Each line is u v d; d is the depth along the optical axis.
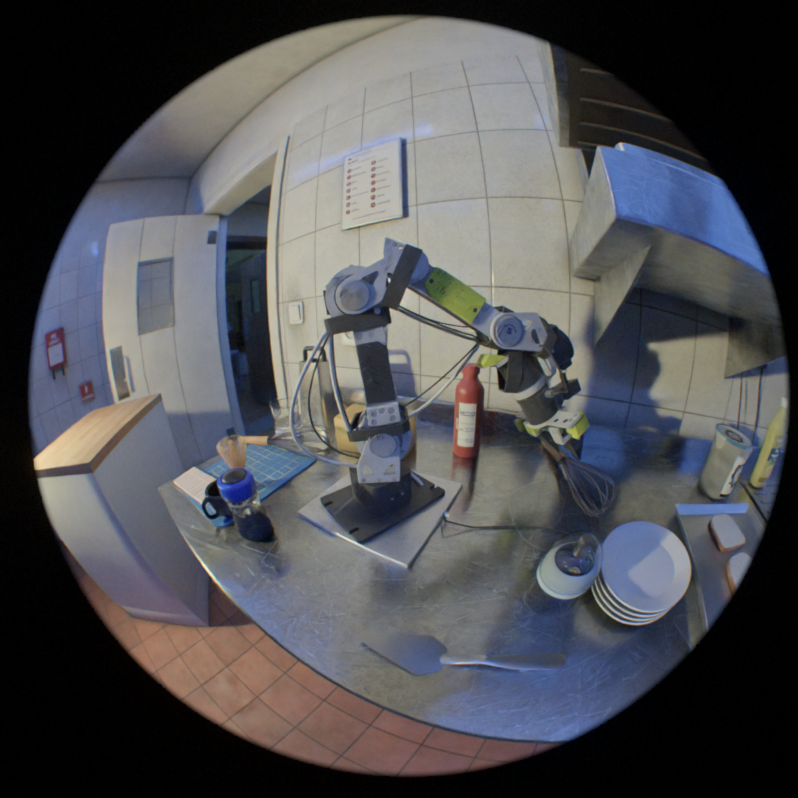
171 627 0.501
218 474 0.496
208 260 1.315
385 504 0.400
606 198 0.140
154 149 0.550
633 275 0.229
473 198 0.566
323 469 0.555
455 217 0.607
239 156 0.892
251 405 3.493
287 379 1.095
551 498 0.431
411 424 0.614
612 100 0.106
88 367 0.895
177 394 1.313
